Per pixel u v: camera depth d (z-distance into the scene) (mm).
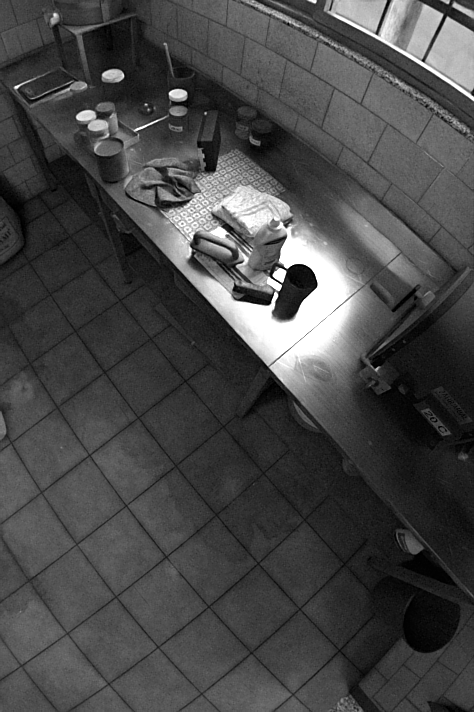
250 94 1145
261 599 1406
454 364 660
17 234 1872
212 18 1011
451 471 819
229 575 1438
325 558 1491
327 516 1565
